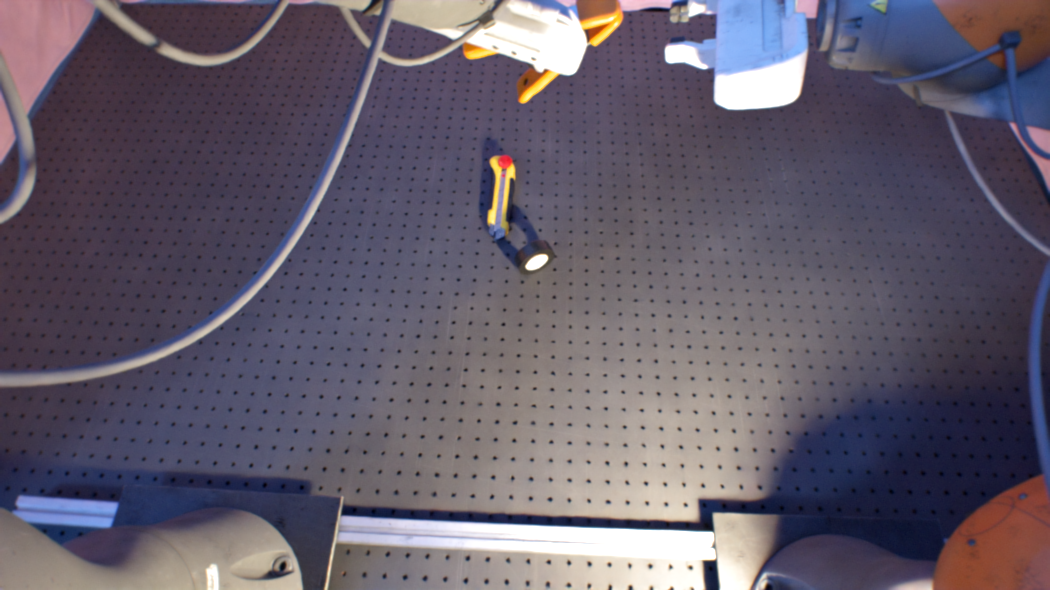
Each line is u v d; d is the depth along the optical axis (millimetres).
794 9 478
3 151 990
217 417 765
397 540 664
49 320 837
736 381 790
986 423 760
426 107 1048
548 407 773
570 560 681
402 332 827
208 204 939
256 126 1024
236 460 738
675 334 825
